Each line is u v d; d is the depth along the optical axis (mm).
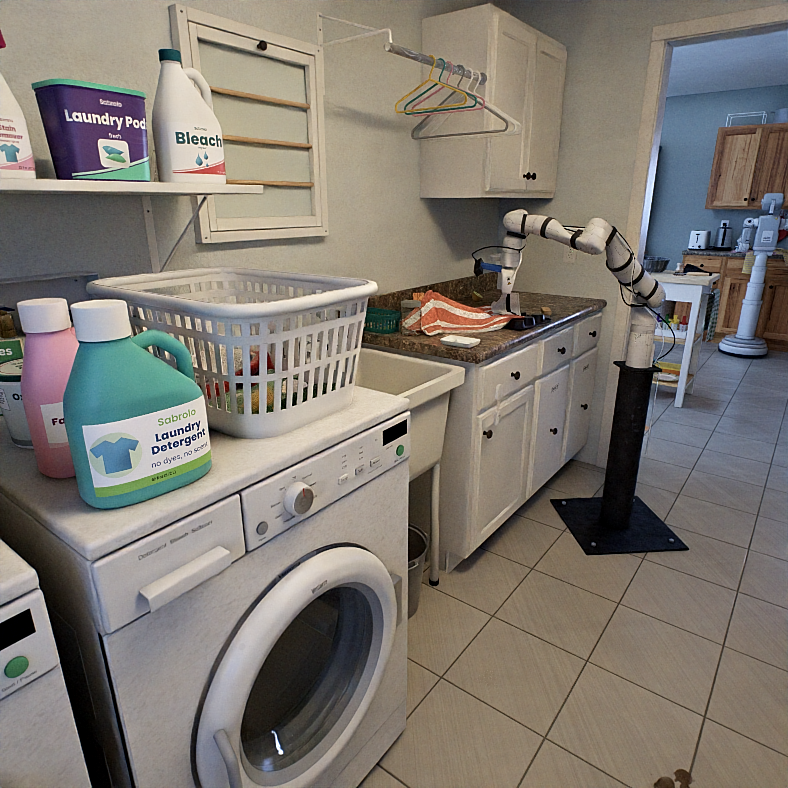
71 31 1262
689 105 5771
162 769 850
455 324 2182
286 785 1045
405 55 1736
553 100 2576
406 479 1252
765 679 1688
